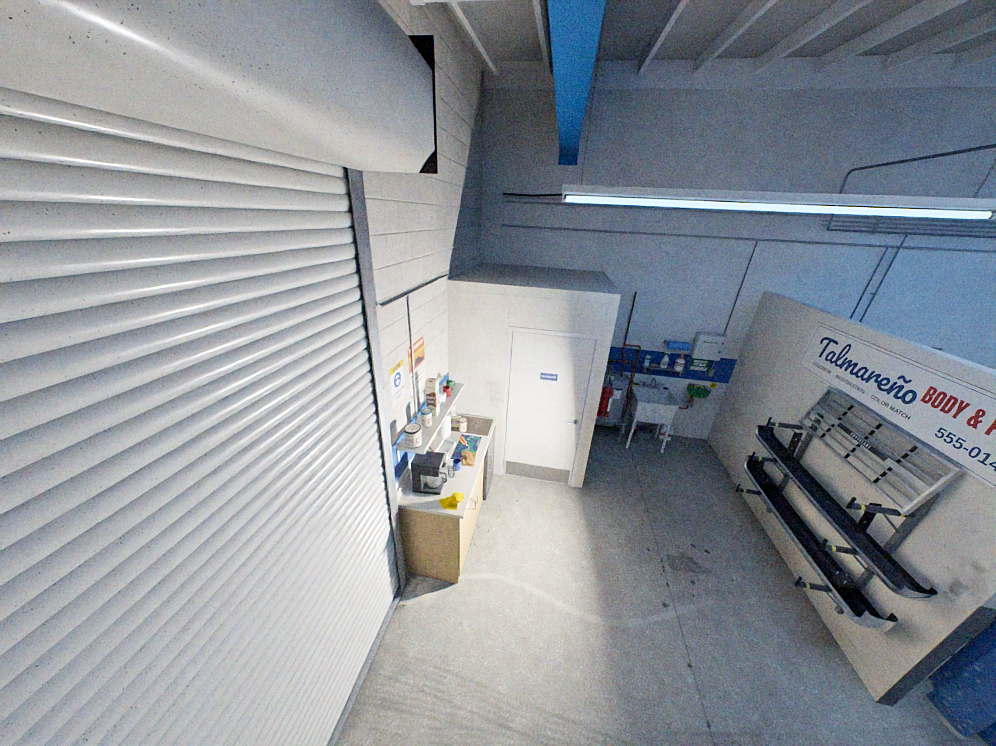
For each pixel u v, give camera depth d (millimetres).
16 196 702
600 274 4503
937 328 4392
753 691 2608
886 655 2556
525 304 3564
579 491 4394
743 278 4510
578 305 3474
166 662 1109
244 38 679
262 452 1388
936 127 3636
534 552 3569
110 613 942
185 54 613
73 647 873
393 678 2565
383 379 2277
